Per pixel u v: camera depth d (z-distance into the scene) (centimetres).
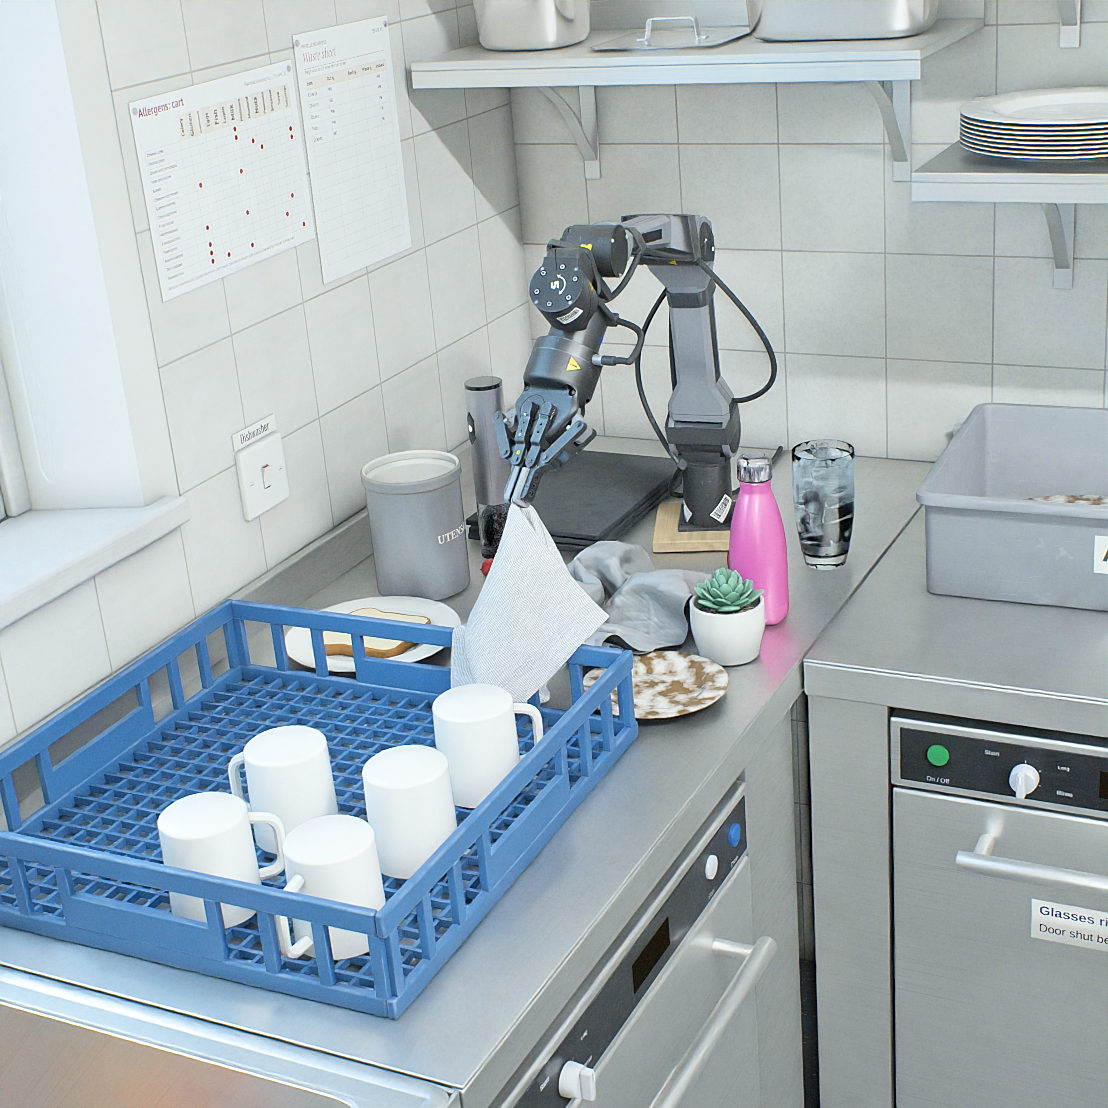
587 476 249.1
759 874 195.3
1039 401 241.6
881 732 196.8
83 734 188.0
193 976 149.6
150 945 151.2
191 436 201.5
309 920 141.5
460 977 146.4
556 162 260.9
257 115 206.3
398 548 216.9
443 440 252.8
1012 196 203.1
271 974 145.9
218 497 207.2
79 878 163.8
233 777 168.8
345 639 206.7
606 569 207.1
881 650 196.9
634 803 170.3
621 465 252.2
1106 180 197.8
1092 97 217.4
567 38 230.6
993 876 189.7
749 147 246.7
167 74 191.6
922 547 223.2
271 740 165.4
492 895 155.0
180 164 194.8
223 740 186.9
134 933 151.5
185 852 151.0
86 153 181.8
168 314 195.8
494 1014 141.4
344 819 150.7
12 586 176.0
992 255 237.0
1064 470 231.6
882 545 224.9
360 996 142.2
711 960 182.0
